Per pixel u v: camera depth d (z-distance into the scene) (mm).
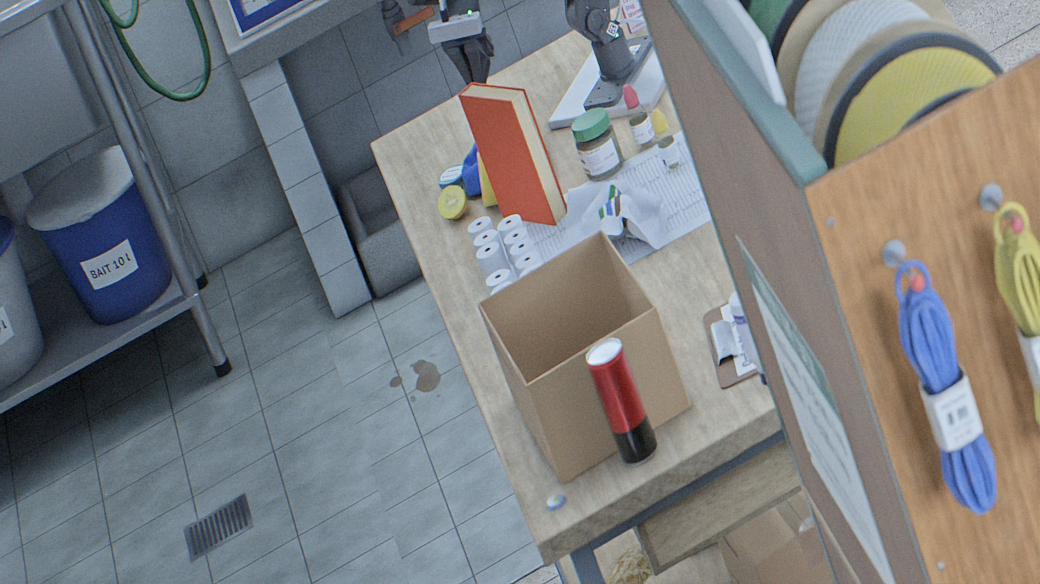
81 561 7041
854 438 3745
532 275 4905
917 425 3479
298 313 7607
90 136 7738
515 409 4931
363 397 7167
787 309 3906
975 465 3428
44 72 7141
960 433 3405
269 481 7020
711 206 4304
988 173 3410
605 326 4980
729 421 4680
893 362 3443
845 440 3819
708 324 4917
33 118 7166
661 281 5083
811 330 3752
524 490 4734
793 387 4149
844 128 3595
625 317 4989
